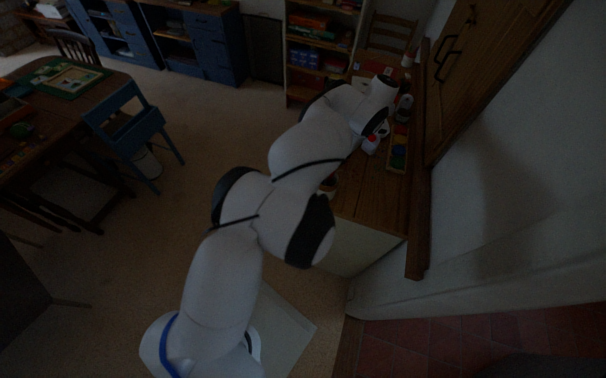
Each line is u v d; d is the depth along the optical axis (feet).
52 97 4.068
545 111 1.174
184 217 5.388
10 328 2.871
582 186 0.865
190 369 1.139
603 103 0.864
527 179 1.169
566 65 1.107
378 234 2.650
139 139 4.380
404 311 2.437
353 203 2.571
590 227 0.753
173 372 1.087
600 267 0.756
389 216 2.504
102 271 4.540
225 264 0.880
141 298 4.323
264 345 2.220
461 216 1.683
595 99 0.904
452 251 1.651
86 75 4.370
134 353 3.802
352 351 4.076
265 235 1.025
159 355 1.109
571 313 4.613
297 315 4.336
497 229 1.276
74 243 4.813
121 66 8.949
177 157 5.968
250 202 1.061
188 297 0.926
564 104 1.062
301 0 5.344
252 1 6.783
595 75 0.930
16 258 3.482
